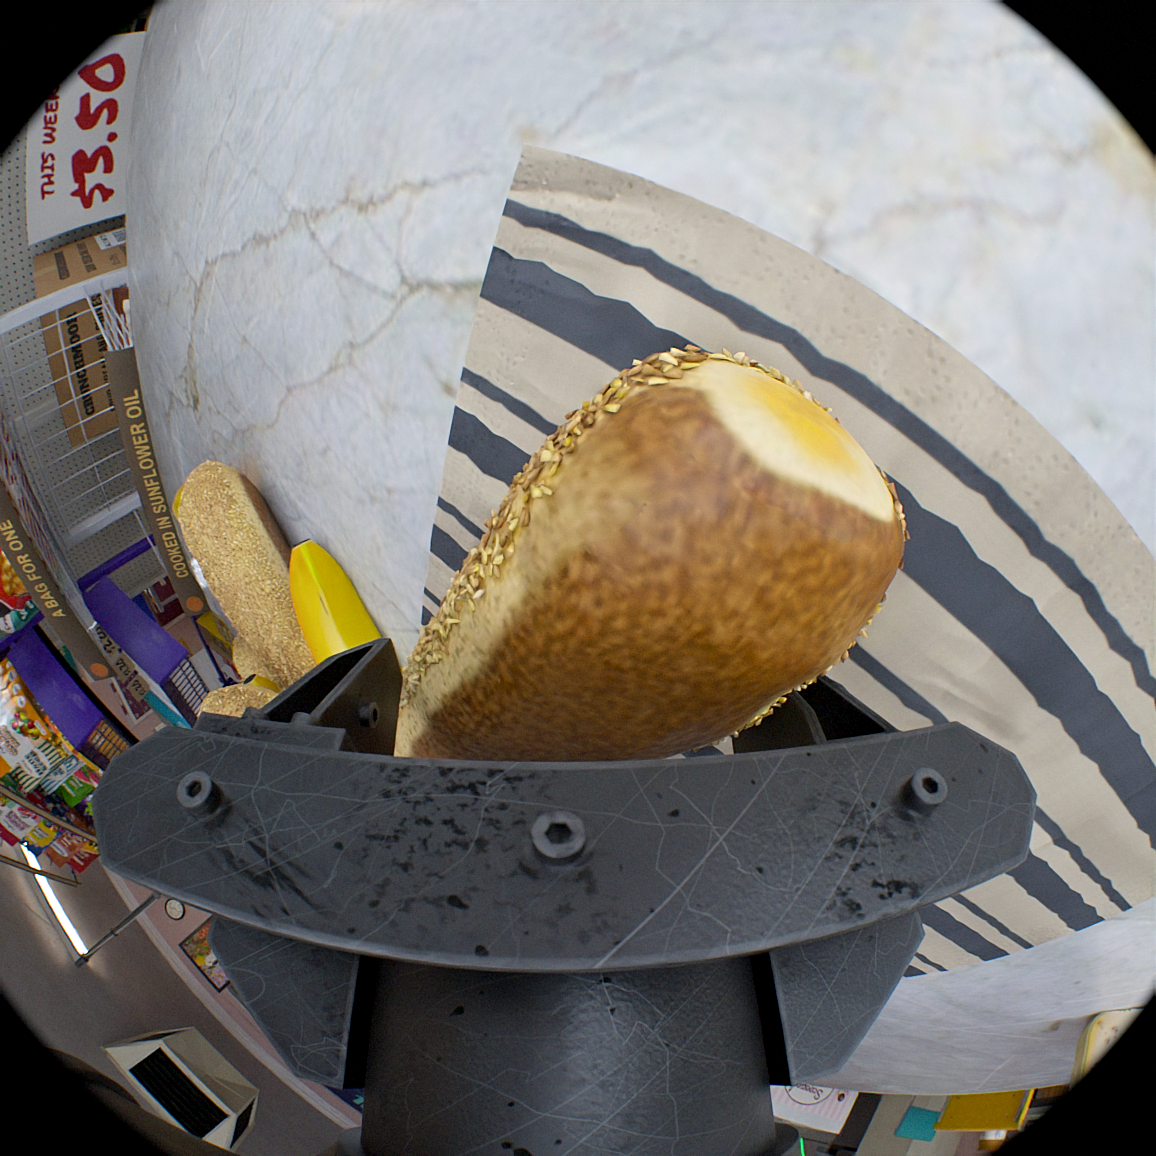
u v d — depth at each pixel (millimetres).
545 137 83
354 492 200
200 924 2977
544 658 76
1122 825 70
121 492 1316
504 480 144
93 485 1181
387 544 204
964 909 119
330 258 139
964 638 88
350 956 51
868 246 65
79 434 729
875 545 56
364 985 50
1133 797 66
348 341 155
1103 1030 72
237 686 208
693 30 54
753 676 68
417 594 210
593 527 60
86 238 611
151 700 1068
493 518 79
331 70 93
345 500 208
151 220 219
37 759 646
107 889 2493
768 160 66
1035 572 72
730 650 64
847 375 80
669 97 66
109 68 299
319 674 97
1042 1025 115
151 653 785
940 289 62
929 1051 193
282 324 174
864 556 56
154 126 164
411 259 121
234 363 218
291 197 133
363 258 131
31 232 440
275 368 193
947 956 135
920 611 92
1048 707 78
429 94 87
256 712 54
